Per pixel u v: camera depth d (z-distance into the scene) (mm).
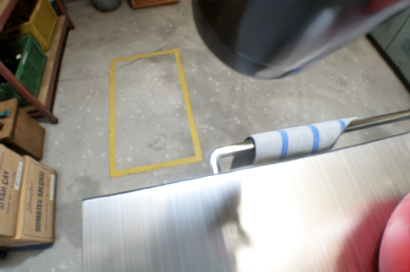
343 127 275
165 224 175
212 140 1216
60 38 1458
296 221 174
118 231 172
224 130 1245
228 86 1395
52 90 1276
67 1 1935
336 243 165
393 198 180
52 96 1381
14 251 938
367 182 188
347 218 174
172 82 1416
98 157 1175
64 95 1382
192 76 1438
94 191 1088
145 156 1175
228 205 181
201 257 163
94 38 1646
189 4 1834
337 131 273
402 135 210
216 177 193
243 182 190
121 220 176
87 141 1222
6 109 970
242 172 195
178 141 1215
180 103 1337
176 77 1436
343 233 168
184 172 1131
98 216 178
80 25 1737
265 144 266
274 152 271
